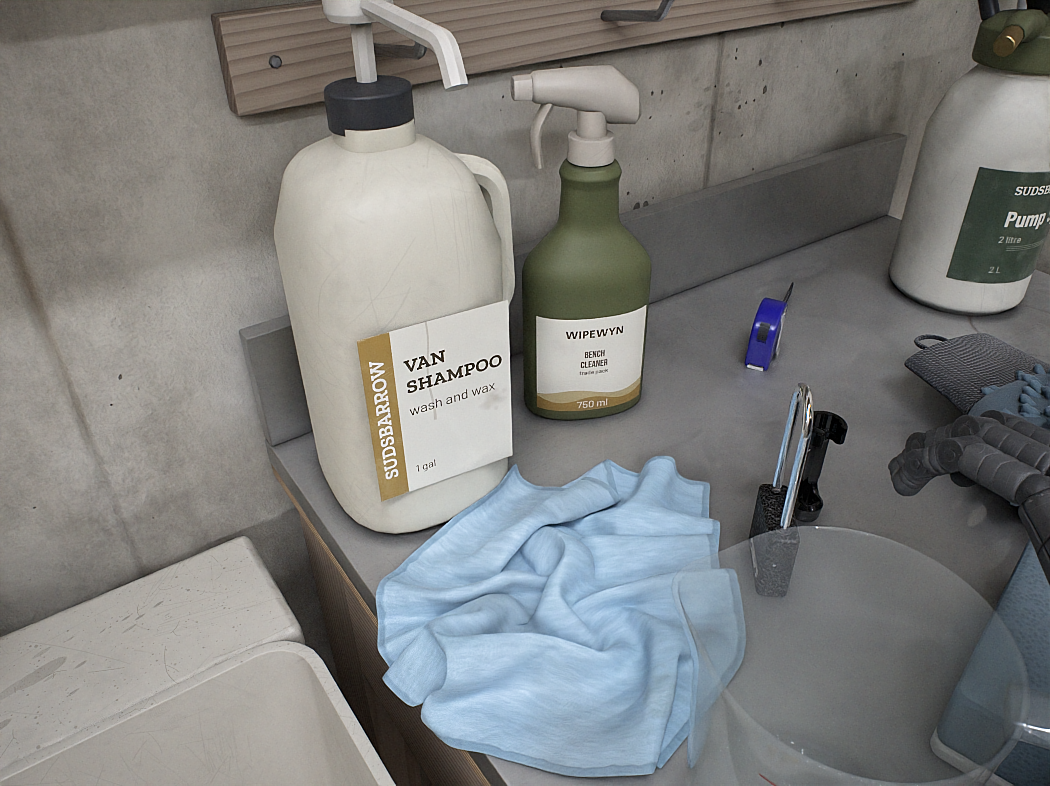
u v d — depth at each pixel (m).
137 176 0.511
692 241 0.808
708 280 0.853
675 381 0.701
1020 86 0.685
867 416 0.656
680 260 0.811
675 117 0.757
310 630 0.796
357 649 0.675
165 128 0.507
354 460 0.515
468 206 0.457
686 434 0.640
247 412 0.639
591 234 0.579
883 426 0.644
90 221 0.507
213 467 0.645
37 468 0.561
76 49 0.459
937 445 0.336
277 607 0.551
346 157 0.448
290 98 0.523
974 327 0.771
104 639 0.530
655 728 0.412
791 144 0.874
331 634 0.760
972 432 0.342
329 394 0.496
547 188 0.708
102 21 0.460
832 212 0.928
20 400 0.533
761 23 0.735
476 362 0.494
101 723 0.478
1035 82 0.682
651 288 0.806
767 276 0.865
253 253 0.580
